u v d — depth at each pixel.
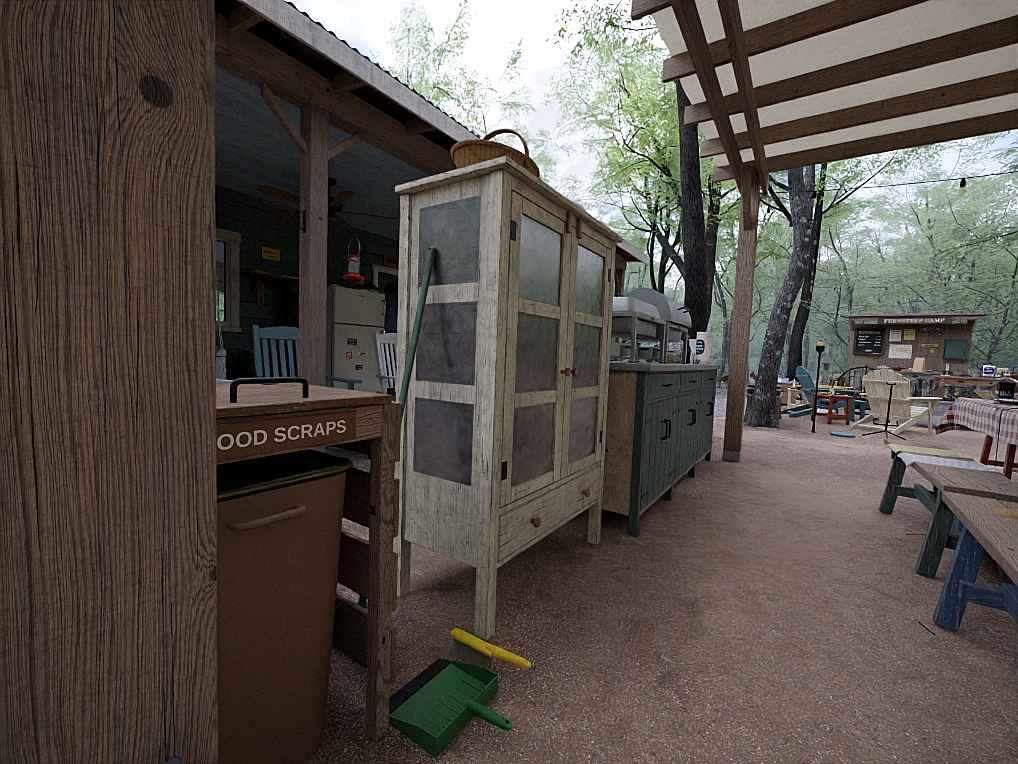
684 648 1.389
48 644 0.309
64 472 0.310
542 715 1.109
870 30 2.467
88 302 0.315
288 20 2.169
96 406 0.322
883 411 6.485
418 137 3.326
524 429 1.509
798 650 1.400
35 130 0.288
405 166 3.839
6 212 0.280
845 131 3.545
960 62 2.694
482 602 1.386
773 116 3.385
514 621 1.496
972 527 1.331
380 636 0.999
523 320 1.456
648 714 1.125
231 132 3.342
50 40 0.291
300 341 2.768
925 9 2.309
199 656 0.391
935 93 2.989
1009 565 1.064
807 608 1.644
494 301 1.323
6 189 0.279
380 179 4.153
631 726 1.086
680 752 1.019
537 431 1.585
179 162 0.354
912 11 2.327
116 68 0.319
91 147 0.311
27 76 0.283
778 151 3.954
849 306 14.837
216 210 4.476
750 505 2.815
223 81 2.696
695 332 4.831
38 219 0.292
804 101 3.164
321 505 0.916
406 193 1.526
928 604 1.705
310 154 2.644
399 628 1.434
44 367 0.299
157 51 0.338
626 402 2.257
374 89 2.907
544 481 1.638
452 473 1.458
